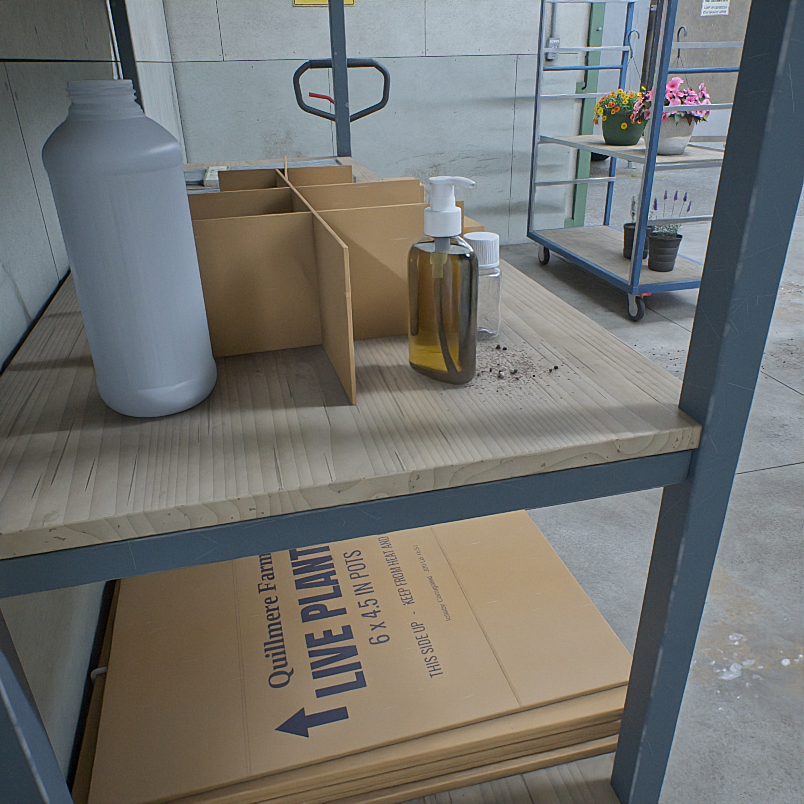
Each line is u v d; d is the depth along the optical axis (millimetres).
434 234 495
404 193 721
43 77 908
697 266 3647
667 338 3246
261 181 996
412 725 673
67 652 698
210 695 710
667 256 3524
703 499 503
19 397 540
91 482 428
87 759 656
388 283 619
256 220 564
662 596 555
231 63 4000
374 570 878
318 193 696
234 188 994
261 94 4109
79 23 1217
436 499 453
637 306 3406
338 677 727
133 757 648
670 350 3114
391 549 915
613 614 1656
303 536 440
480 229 4270
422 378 557
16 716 440
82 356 613
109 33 1573
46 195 847
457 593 837
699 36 6913
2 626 436
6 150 713
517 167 4686
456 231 497
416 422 490
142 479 430
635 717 625
